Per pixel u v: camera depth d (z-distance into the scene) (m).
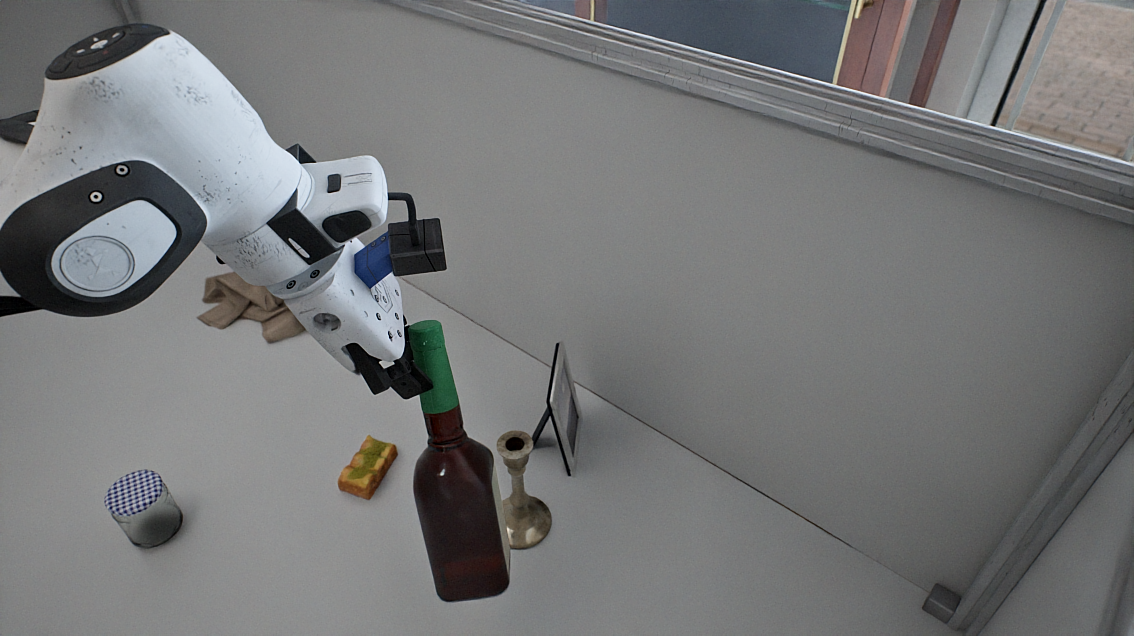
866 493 0.858
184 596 0.873
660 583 0.883
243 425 1.086
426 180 1.146
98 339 1.240
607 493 0.986
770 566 0.899
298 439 1.064
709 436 0.999
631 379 1.051
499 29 0.832
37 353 1.214
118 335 1.248
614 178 0.872
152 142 0.421
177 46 0.423
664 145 0.796
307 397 1.130
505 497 0.982
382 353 0.581
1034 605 0.604
